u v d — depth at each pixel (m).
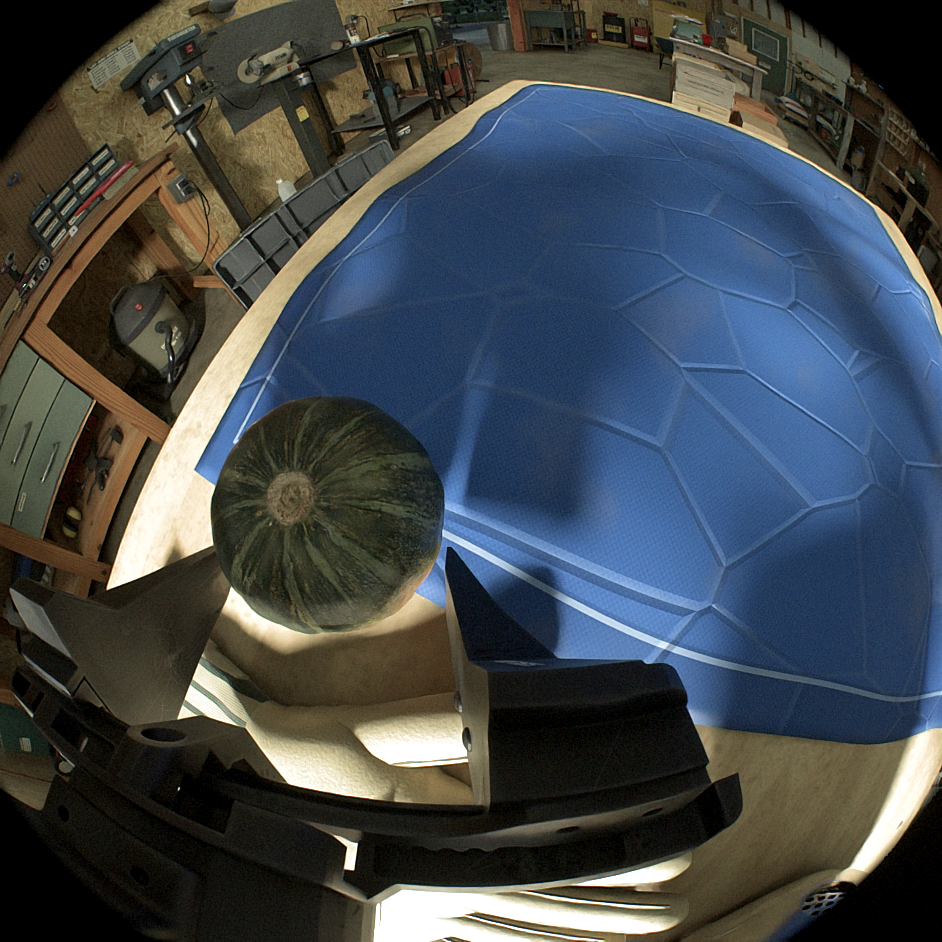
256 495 0.097
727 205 0.203
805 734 0.092
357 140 2.182
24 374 0.605
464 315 0.185
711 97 0.968
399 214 0.222
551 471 0.151
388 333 0.187
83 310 1.113
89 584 1.051
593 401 0.159
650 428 0.152
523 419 0.160
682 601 0.124
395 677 0.133
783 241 0.186
